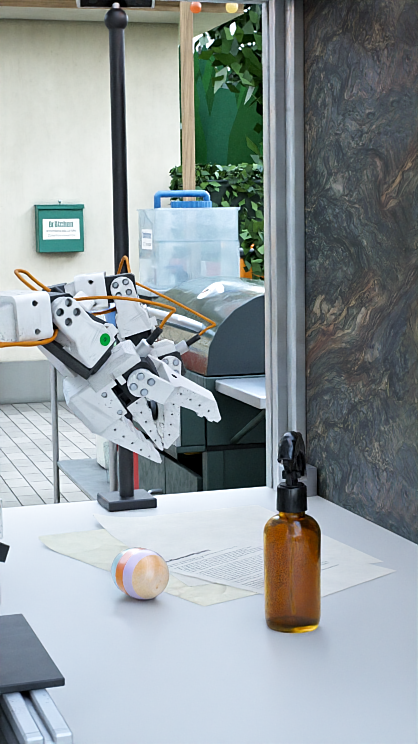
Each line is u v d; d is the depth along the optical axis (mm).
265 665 1030
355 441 1534
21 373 8846
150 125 8926
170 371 1044
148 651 1067
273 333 1657
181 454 3151
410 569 1301
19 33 8619
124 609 1182
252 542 1411
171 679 1002
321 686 982
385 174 1426
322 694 966
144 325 1242
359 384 1516
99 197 8881
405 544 1400
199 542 1416
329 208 1572
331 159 1559
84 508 1596
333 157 1553
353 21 1483
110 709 943
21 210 8745
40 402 8895
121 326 1241
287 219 1647
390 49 1400
